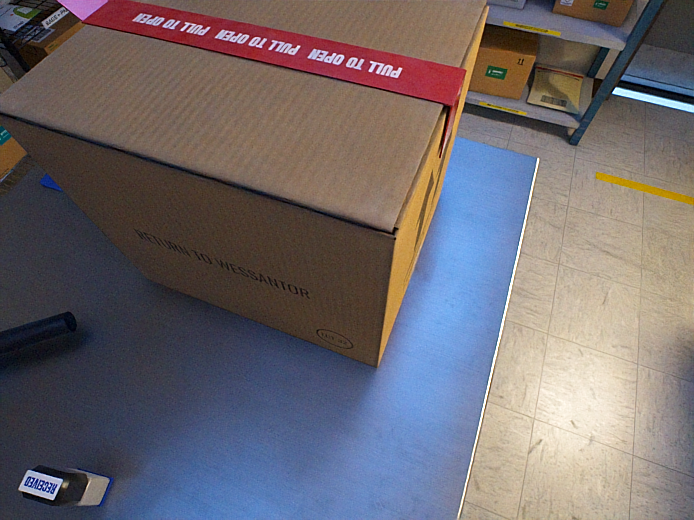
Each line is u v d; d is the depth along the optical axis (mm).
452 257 599
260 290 437
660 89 2064
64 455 472
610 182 1771
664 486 1175
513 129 1952
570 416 1284
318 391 505
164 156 290
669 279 1523
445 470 457
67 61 352
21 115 318
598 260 1573
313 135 297
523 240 1627
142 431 485
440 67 332
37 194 681
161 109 315
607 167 1817
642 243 1608
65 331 518
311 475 457
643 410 1286
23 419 494
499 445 1247
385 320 386
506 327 1442
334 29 367
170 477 459
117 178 341
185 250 423
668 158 1839
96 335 549
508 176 677
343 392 504
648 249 1593
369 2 390
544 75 1931
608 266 1558
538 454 1230
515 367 1369
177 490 452
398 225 261
